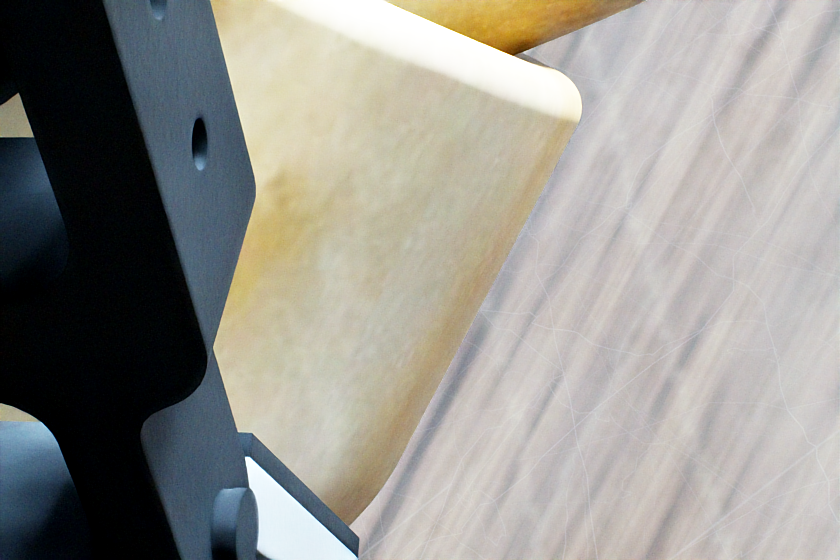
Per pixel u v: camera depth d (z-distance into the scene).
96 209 0.092
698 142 0.282
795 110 0.276
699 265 0.276
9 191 0.103
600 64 0.294
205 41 0.097
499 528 0.279
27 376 0.101
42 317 0.098
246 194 0.105
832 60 0.276
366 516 0.290
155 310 0.096
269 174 0.156
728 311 0.272
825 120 0.273
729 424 0.267
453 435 0.287
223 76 0.100
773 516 0.260
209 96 0.098
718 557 0.262
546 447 0.279
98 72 0.086
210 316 0.099
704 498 0.265
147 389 0.101
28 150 0.106
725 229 0.276
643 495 0.269
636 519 0.269
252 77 0.153
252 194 0.106
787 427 0.262
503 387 0.285
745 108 0.280
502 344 0.287
